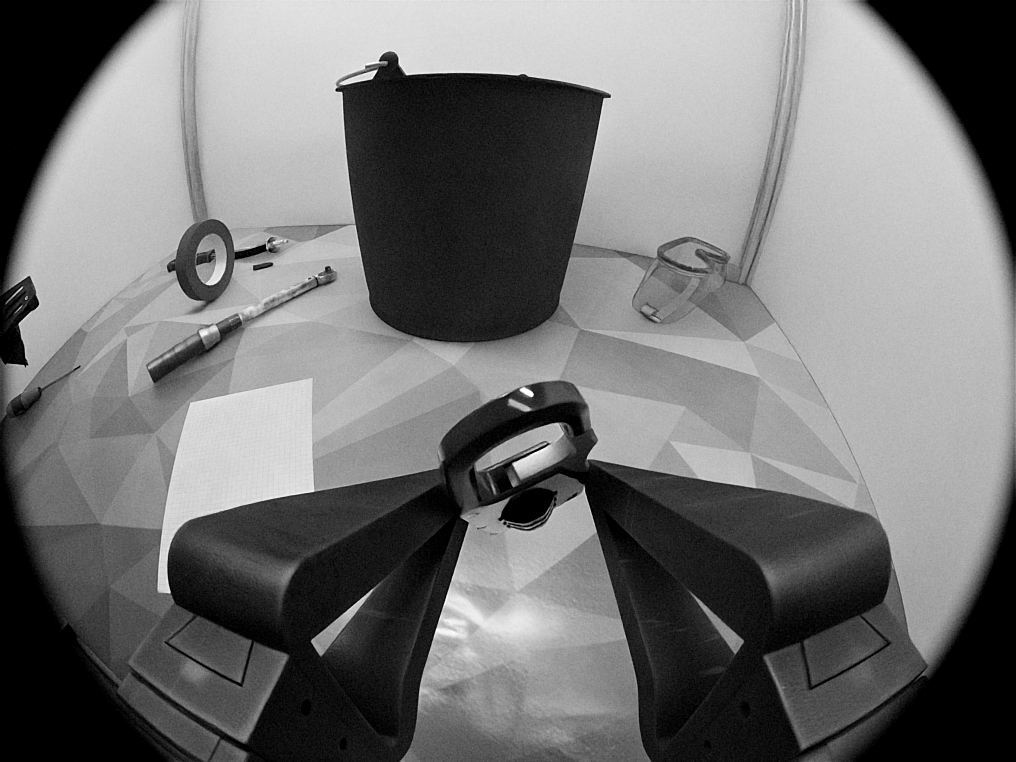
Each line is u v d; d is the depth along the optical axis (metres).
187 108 0.487
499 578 0.227
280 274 0.528
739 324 0.511
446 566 0.076
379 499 0.058
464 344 0.414
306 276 0.522
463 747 0.138
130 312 0.436
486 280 0.366
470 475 0.054
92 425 0.253
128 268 0.506
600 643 0.194
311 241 0.634
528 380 0.377
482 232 0.330
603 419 0.344
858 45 0.197
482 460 0.300
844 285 0.357
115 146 0.350
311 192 0.660
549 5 0.403
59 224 0.278
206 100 0.504
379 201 0.322
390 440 0.307
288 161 0.616
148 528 0.197
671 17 0.380
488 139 0.272
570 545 0.249
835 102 0.300
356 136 0.292
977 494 0.120
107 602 0.132
